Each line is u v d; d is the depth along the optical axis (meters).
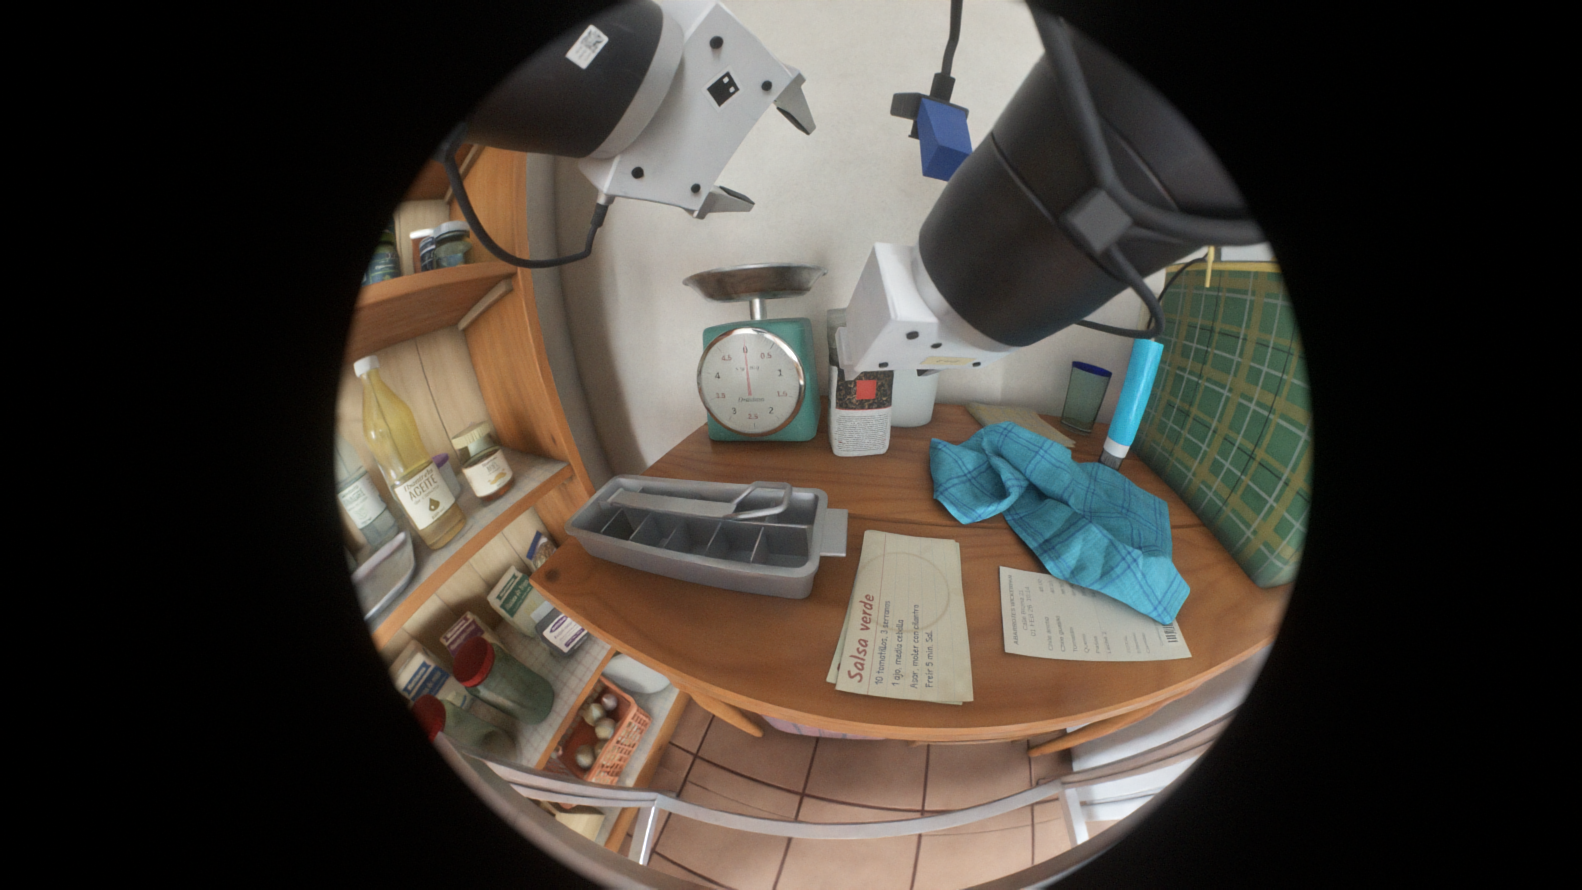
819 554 0.166
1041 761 0.408
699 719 0.620
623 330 0.591
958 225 0.069
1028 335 0.086
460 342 0.304
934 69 0.217
